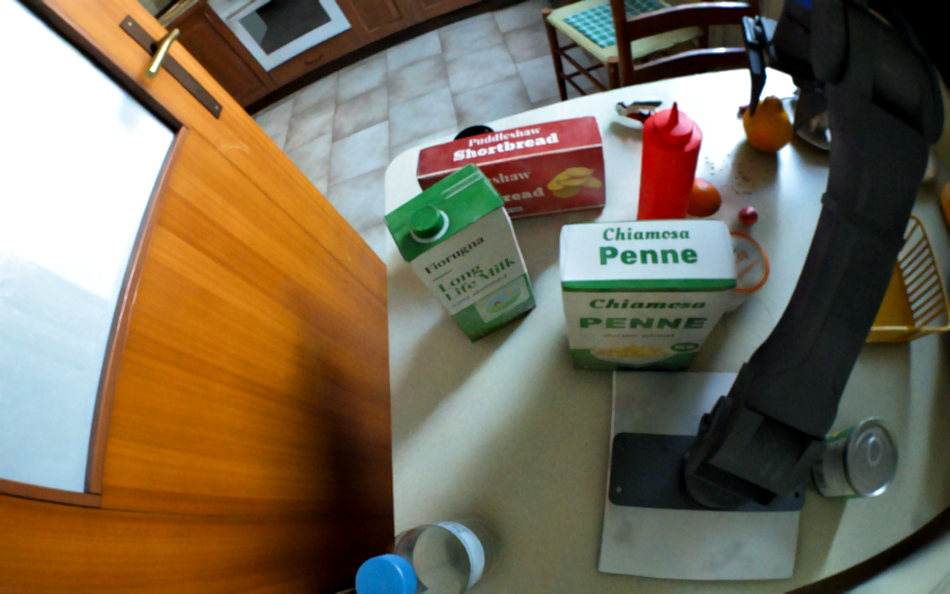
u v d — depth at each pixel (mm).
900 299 259
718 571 289
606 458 381
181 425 477
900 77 66
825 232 154
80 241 1475
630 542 336
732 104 429
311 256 843
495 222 316
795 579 253
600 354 365
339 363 870
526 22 1764
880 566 222
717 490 262
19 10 283
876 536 215
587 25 986
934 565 114
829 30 90
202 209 572
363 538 813
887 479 187
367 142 1884
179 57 542
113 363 401
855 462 211
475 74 1757
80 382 2364
